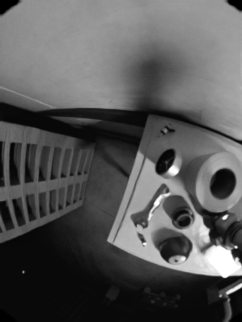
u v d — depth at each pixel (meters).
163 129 0.286
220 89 0.105
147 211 0.328
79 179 1.373
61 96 0.366
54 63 0.144
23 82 0.212
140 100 0.283
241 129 0.159
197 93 0.152
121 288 1.404
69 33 0.068
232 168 0.146
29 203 0.909
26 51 0.077
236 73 0.055
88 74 0.196
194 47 0.061
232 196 0.144
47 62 0.135
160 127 0.308
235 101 0.103
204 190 0.174
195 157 0.268
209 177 0.170
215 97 0.132
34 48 0.078
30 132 0.582
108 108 0.431
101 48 0.108
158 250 0.299
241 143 0.215
